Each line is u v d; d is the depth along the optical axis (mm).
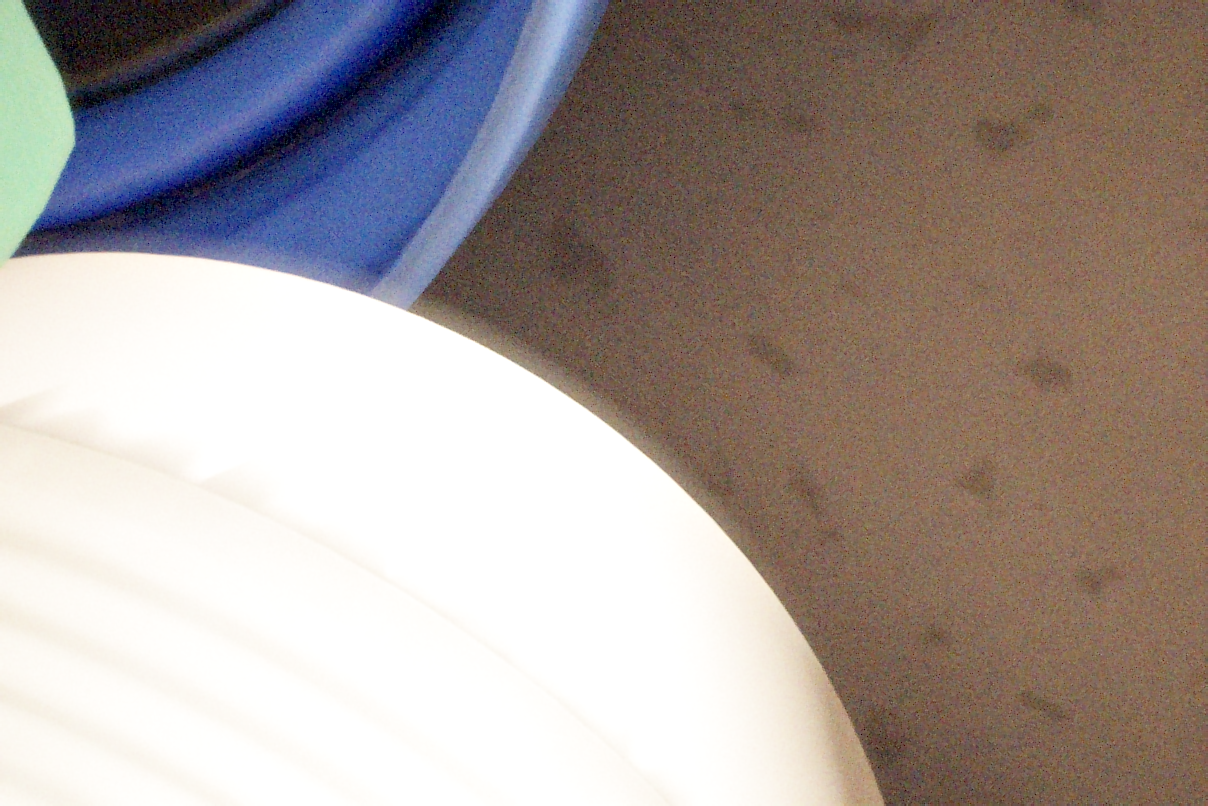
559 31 175
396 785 70
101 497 76
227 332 96
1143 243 215
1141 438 227
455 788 71
